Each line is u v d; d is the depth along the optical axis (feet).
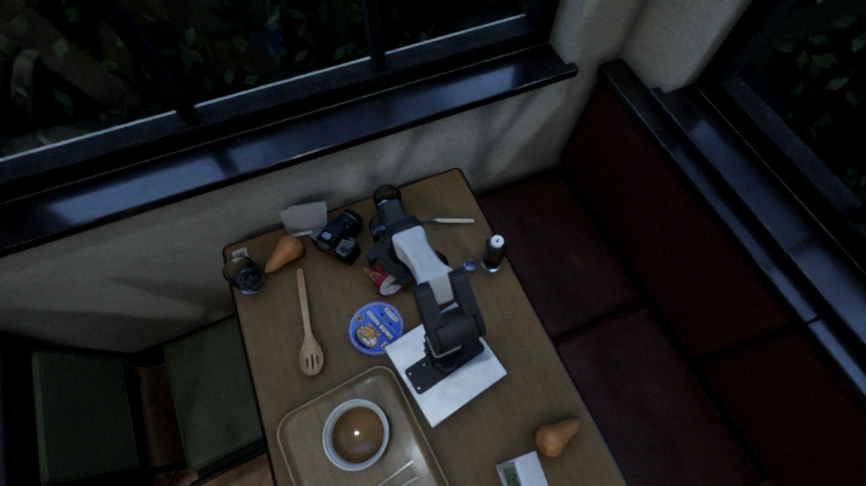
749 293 3.443
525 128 4.609
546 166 5.557
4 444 2.738
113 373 3.722
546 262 4.951
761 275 3.233
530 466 3.191
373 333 3.609
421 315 2.234
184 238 3.896
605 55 4.097
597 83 4.437
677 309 4.225
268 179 3.683
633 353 4.517
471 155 4.633
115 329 4.724
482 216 4.126
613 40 3.957
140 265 3.969
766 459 3.817
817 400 3.190
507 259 3.935
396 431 3.273
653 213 4.165
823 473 3.344
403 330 3.621
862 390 2.834
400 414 3.326
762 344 3.510
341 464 2.984
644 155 4.029
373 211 4.126
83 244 3.460
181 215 3.629
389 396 3.382
